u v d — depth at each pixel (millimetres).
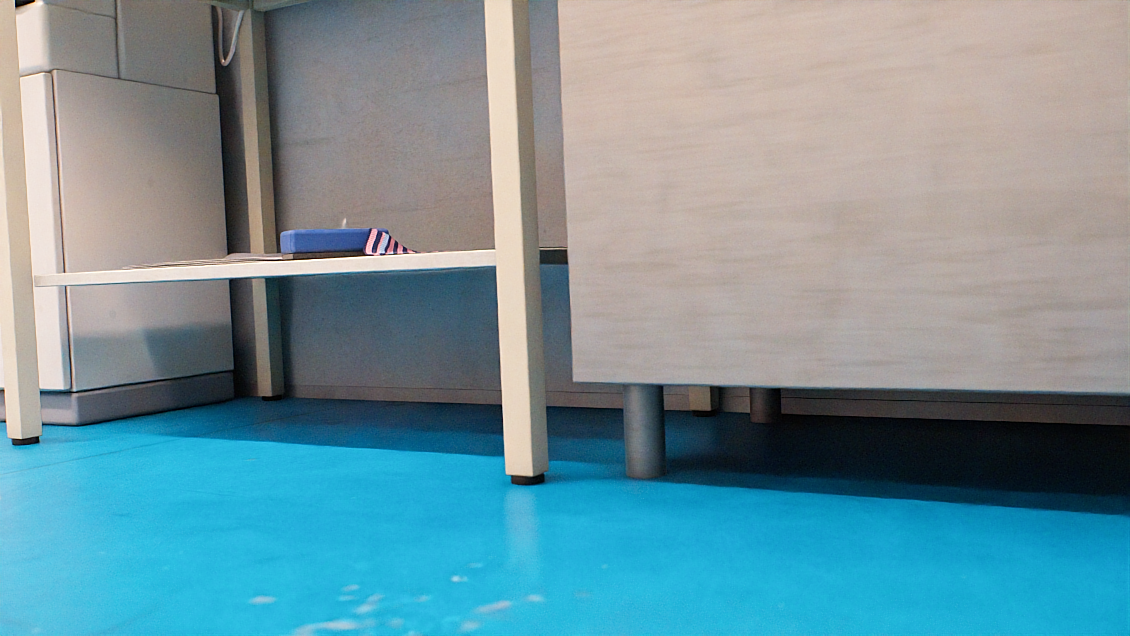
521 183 935
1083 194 722
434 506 879
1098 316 721
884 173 788
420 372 1607
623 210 898
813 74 810
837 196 806
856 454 1029
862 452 1038
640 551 714
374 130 1624
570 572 672
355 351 1669
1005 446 1038
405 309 1614
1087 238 722
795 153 821
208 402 1686
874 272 795
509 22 928
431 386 1598
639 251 893
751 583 633
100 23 1524
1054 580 614
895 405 1249
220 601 642
